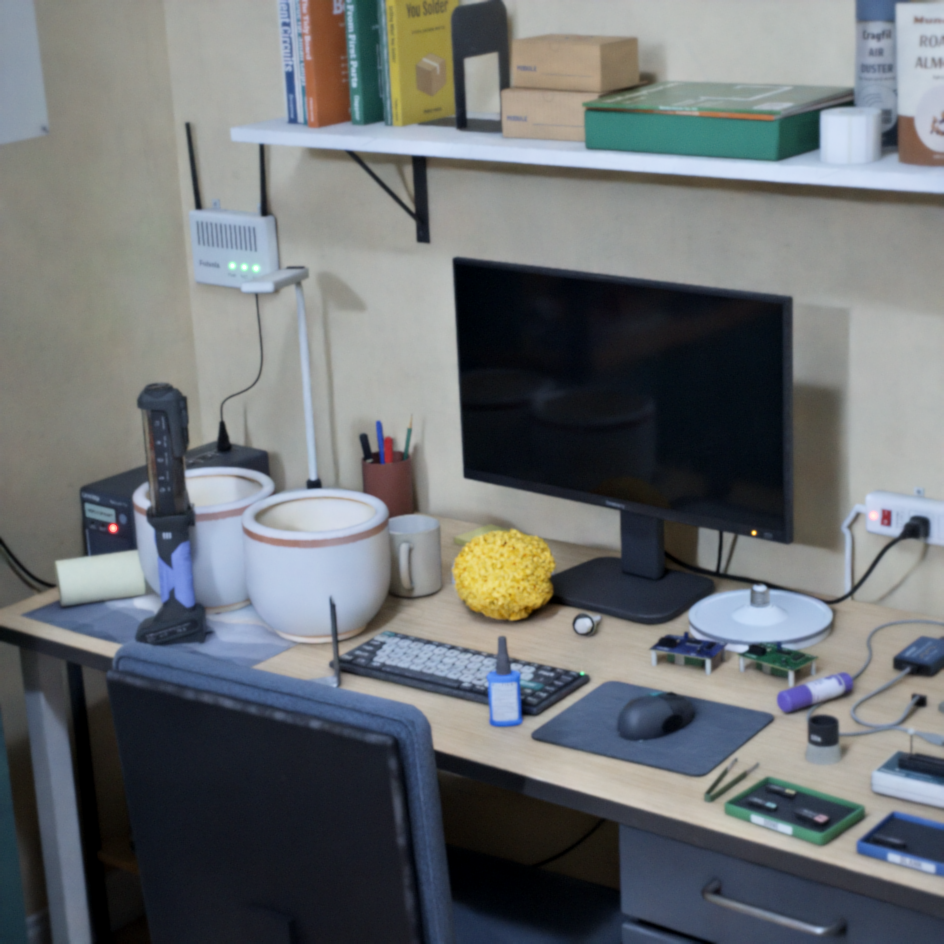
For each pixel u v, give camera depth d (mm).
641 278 2763
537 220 3062
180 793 2388
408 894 2242
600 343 2822
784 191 2801
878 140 2496
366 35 2972
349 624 2785
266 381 3489
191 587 2813
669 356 2754
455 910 2681
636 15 2870
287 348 3439
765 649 2638
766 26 2754
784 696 2510
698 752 2422
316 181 3305
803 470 2897
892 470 2812
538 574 2800
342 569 2743
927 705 2527
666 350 2755
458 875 2751
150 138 3425
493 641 2785
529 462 2957
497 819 3428
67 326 3344
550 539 3161
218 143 3413
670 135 2611
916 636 2733
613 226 2983
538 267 2861
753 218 2841
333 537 2726
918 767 2292
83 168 3323
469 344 2972
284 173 3342
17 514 3319
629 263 2983
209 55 3374
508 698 2514
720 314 2686
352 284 3316
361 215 3266
